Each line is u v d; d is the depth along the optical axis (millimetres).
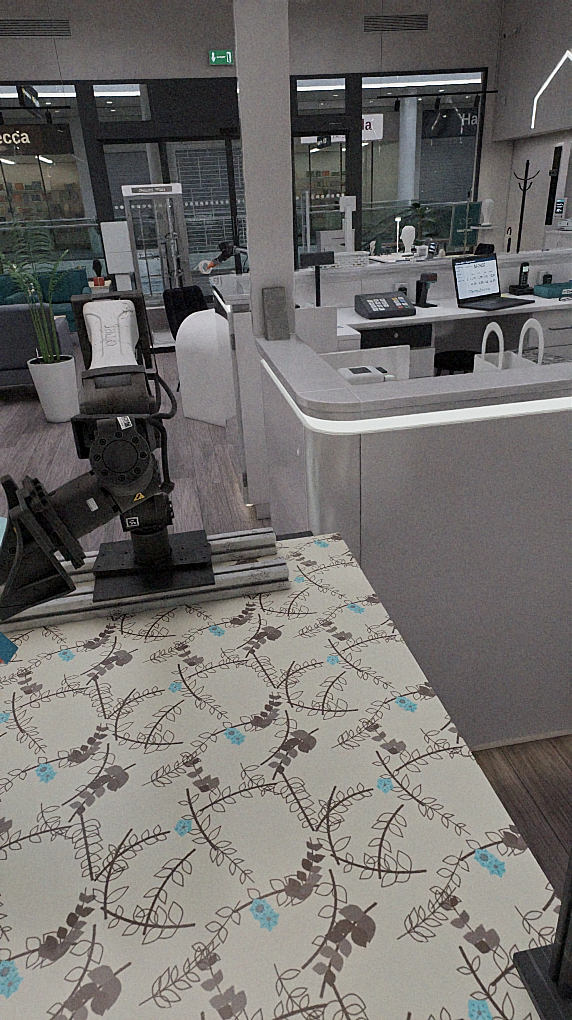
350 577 1141
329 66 9543
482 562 1551
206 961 582
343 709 850
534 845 1640
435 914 609
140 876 657
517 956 563
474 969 567
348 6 9292
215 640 997
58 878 661
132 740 821
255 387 3038
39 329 4925
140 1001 558
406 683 889
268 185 1773
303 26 9289
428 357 3455
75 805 738
